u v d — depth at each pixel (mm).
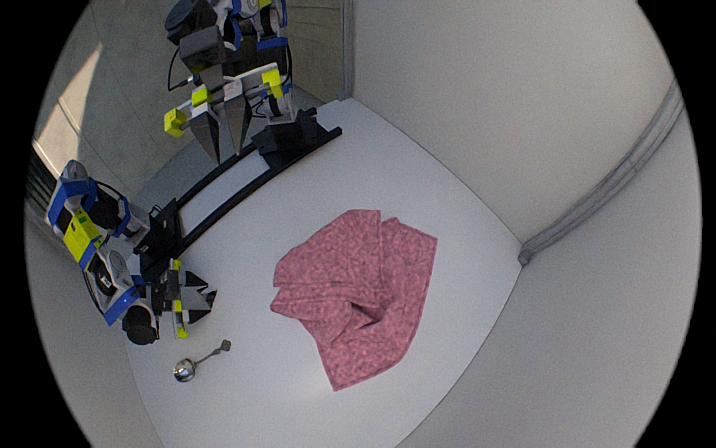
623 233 119
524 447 84
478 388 244
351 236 425
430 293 399
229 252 415
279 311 347
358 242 427
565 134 236
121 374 167
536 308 263
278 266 367
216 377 285
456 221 481
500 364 246
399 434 266
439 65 383
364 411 290
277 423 262
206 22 115
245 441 228
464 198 515
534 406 121
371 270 402
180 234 396
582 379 84
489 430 148
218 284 378
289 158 515
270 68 188
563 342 150
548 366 148
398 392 308
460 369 326
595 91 137
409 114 556
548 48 173
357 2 401
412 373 326
